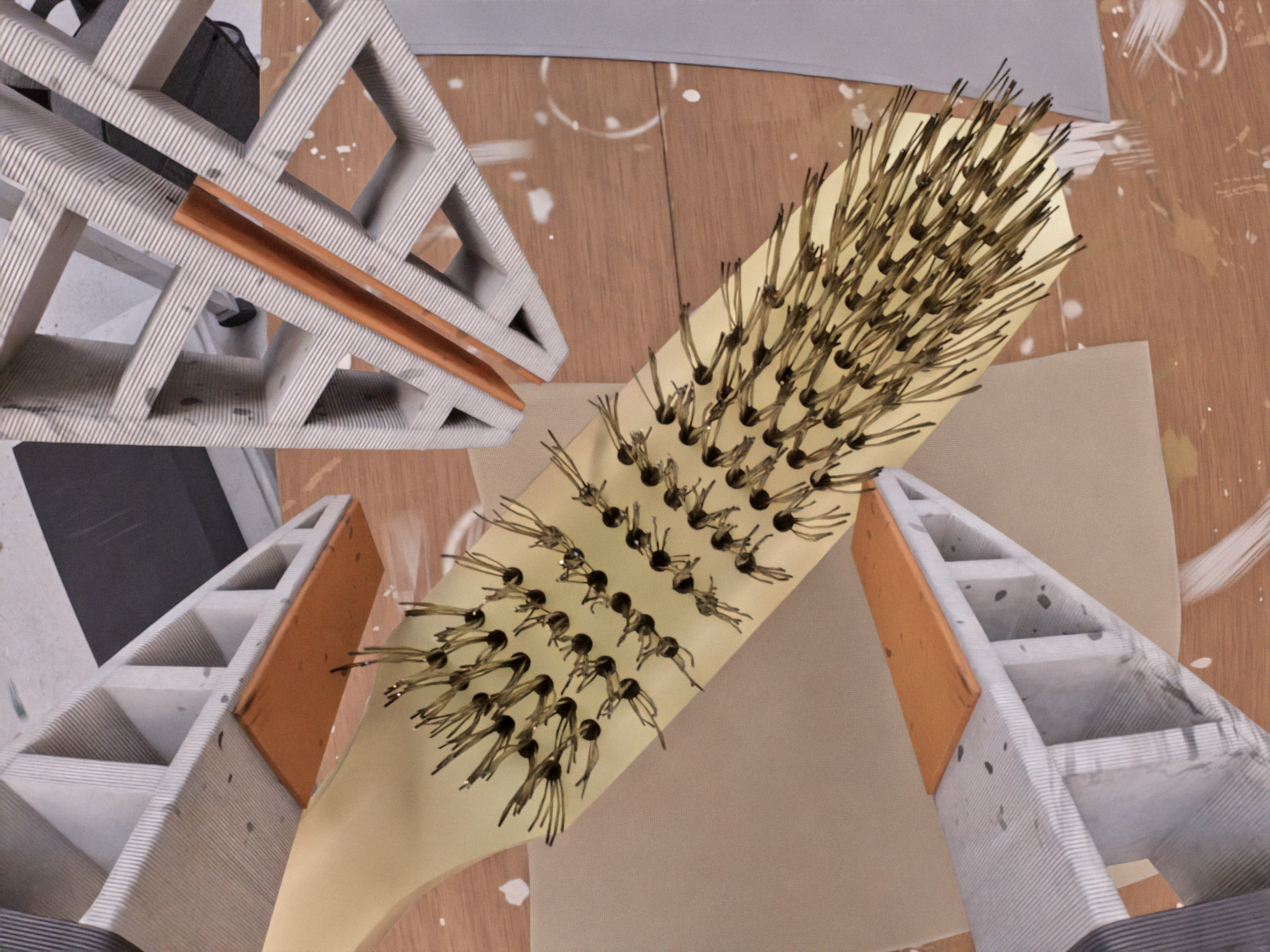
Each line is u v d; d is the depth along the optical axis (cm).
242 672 7.1
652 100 34.1
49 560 118.2
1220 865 5.8
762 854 34.5
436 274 7.3
